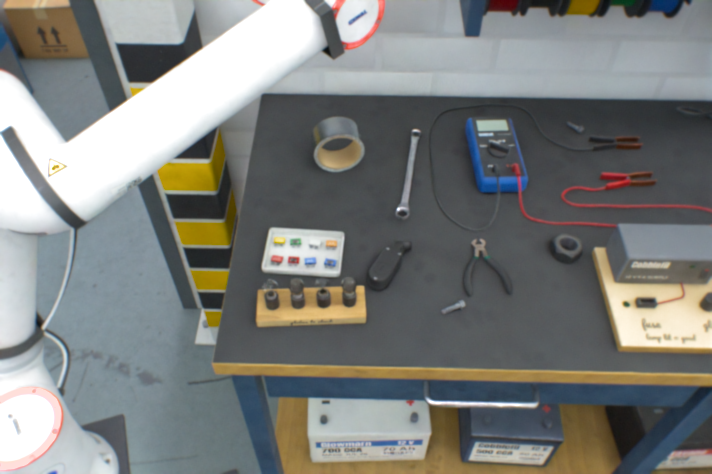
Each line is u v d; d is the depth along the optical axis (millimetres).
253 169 1222
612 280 1033
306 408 1662
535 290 1043
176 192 1459
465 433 1527
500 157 1182
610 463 1570
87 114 2709
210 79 669
